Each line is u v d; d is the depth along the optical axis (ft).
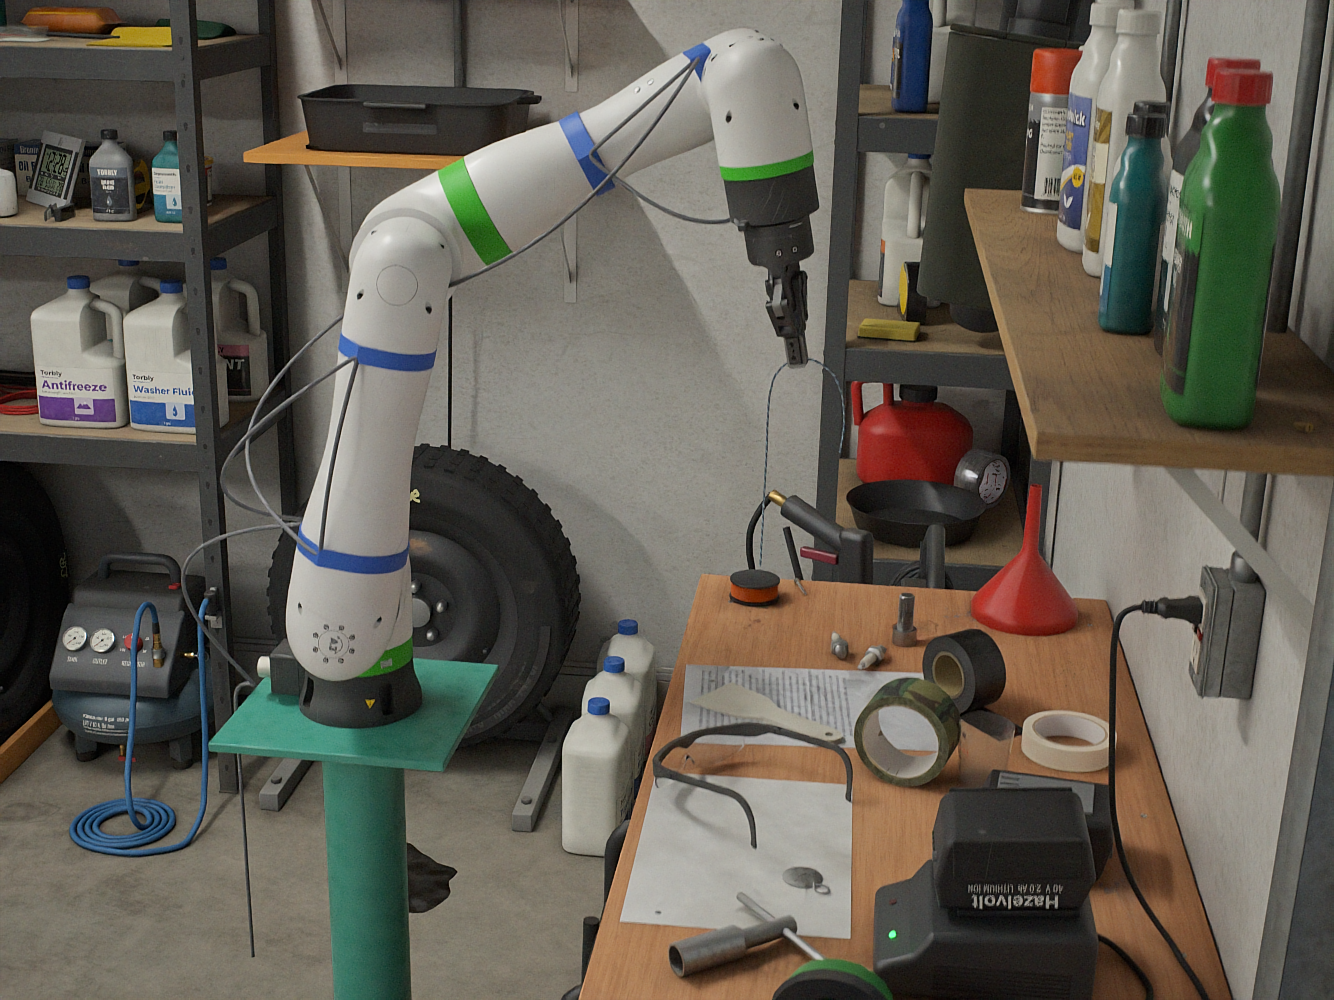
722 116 6.087
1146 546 6.847
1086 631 7.424
